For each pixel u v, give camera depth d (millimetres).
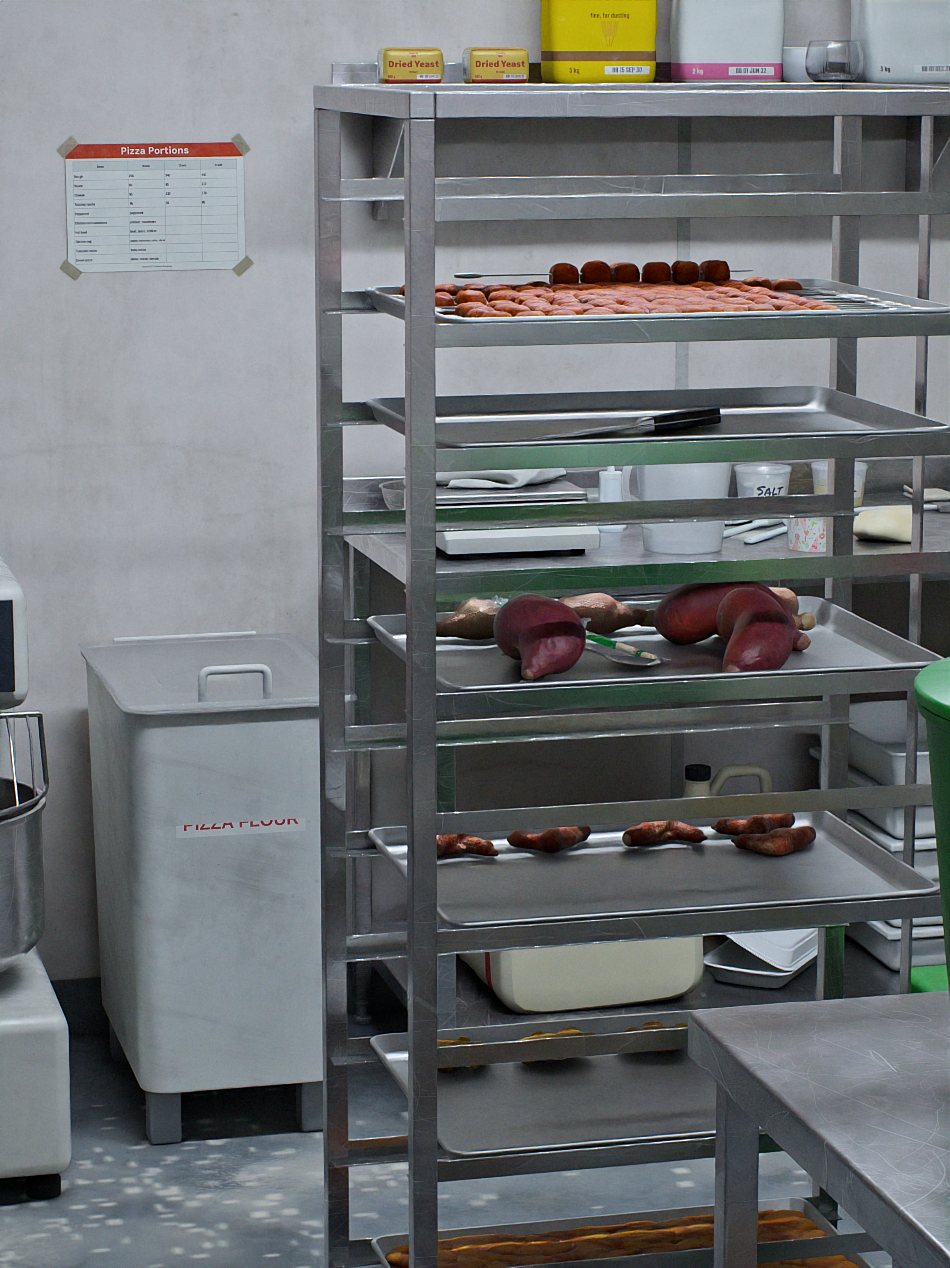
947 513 5420
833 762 3683
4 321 5258
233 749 4836
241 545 5426
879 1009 2667
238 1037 4932
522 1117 3393
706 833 3623
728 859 3509
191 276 5321
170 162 5277
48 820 5430
